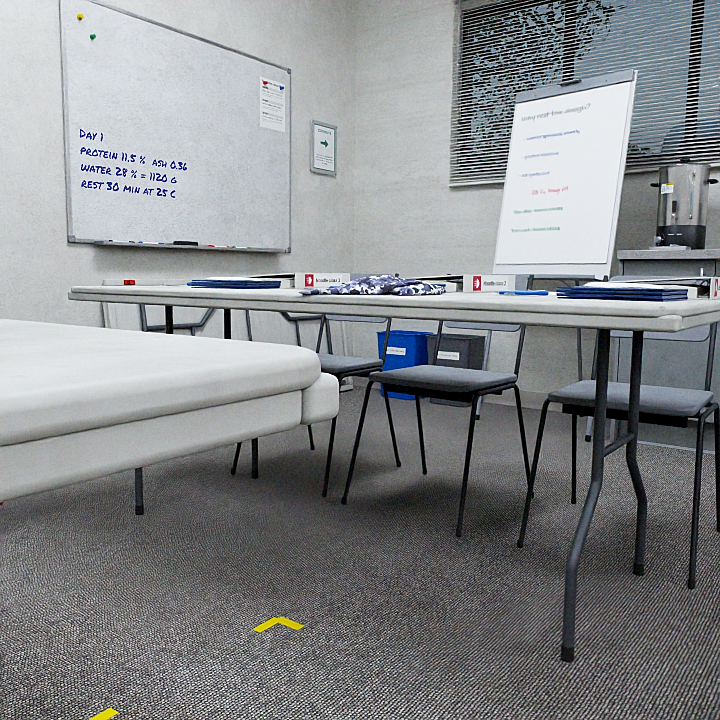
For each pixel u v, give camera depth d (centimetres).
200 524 221.0
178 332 366.8
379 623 159.5
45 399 28.0
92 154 325.0
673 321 117.2
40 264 310.5
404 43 454.2
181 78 362.0
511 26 407.3
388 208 472.4
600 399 149.0
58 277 317.7
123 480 266.8
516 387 237.7
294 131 434.9
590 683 136.8
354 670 140.4
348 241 487.2
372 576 184.3
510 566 191.6
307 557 196.2
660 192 338.5
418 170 456.1
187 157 368.9
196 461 294.8
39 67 303.3
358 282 160.8
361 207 485.5
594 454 150.8
